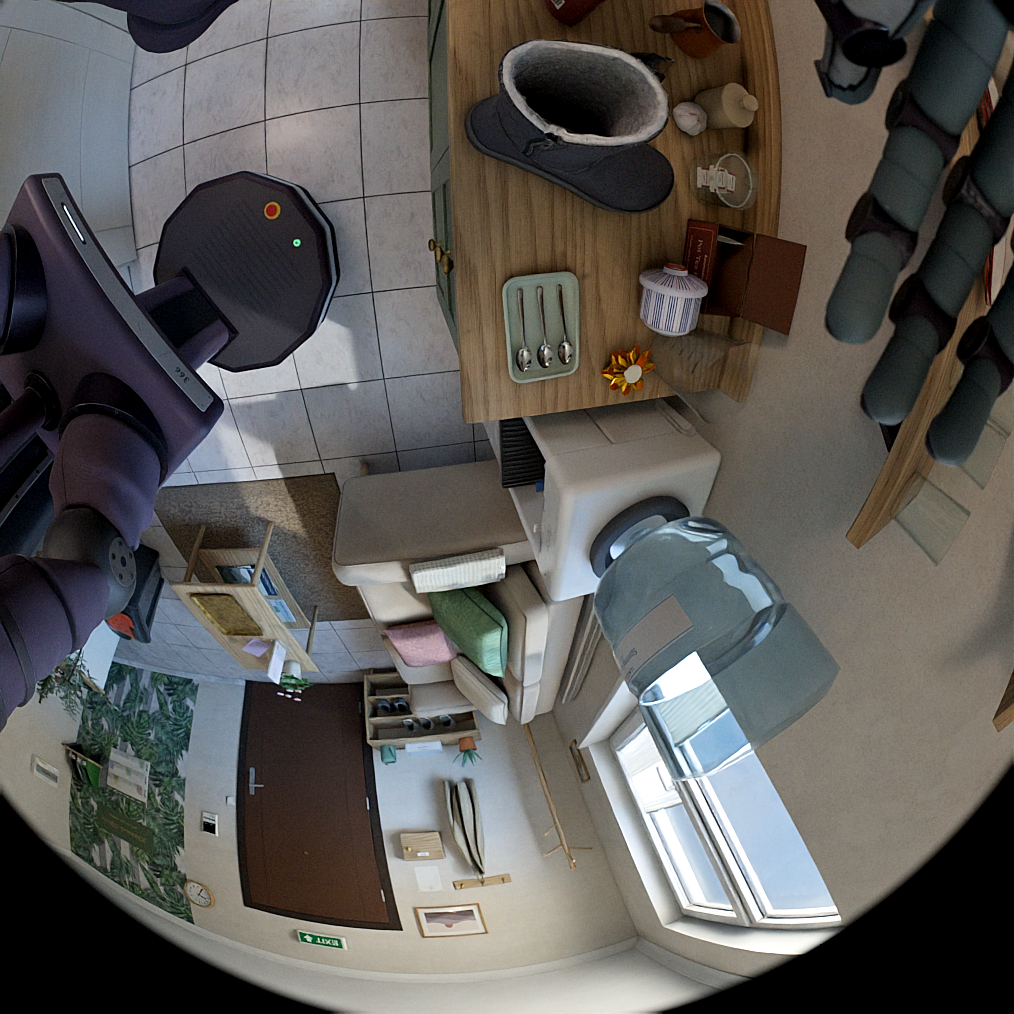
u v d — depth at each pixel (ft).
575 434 2.278
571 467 1.999
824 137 1.094
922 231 0.771
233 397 4.345
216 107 2.791
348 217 3.802
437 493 4.376
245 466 4.798
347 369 4.566
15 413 0.700
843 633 1.197
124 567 0.769
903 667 0.758
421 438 5.214
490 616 3.475
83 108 1.549
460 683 5.237
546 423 2.397
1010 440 0.463
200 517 4.964
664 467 1.971
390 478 4.604
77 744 2.819
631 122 0.892
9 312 0.600
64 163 1.590
